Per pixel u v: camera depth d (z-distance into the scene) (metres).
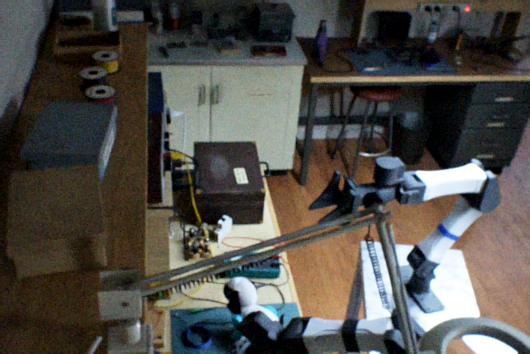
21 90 1.235
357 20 3.815
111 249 0.884
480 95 3.693
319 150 4.284
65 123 1.050
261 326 1.308
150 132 1.634
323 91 4.214
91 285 0.823
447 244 1.730
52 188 0.894
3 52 1.103
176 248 2.001
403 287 0.755
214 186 2.049
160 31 3.619
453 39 4.056
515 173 4.183
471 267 3.358
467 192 1.689
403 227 3.617
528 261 3.427
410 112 4.203
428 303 1.789
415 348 0.832
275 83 3.503
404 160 4.173
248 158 2.205
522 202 3.901
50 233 0.811
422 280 1.789
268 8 3.566
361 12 3.735
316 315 2.999
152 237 1.663
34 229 0.816
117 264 0.859
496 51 3.890
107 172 1.045
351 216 0.675
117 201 0.979
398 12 3.849
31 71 1.337
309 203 3.760
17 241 0.794
